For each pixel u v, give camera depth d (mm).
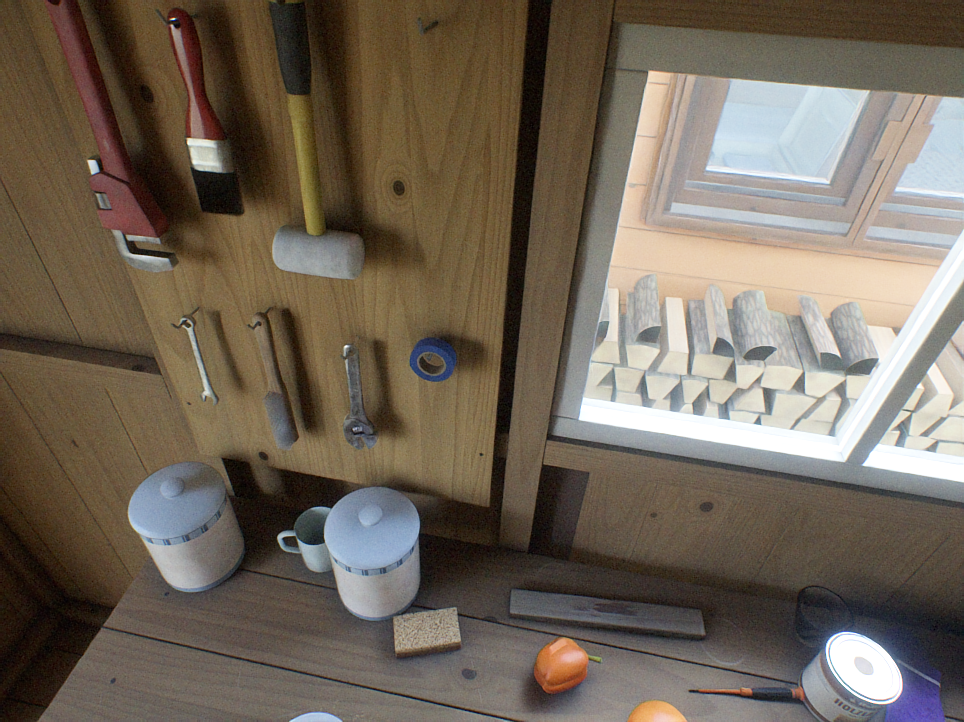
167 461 1306
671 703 977
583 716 959
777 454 911
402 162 701
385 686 984
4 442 1389
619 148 671
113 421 1248
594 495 1099
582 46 602
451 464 1030
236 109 698
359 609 1046
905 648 1048
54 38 686
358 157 707
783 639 1061
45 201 915
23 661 1789
